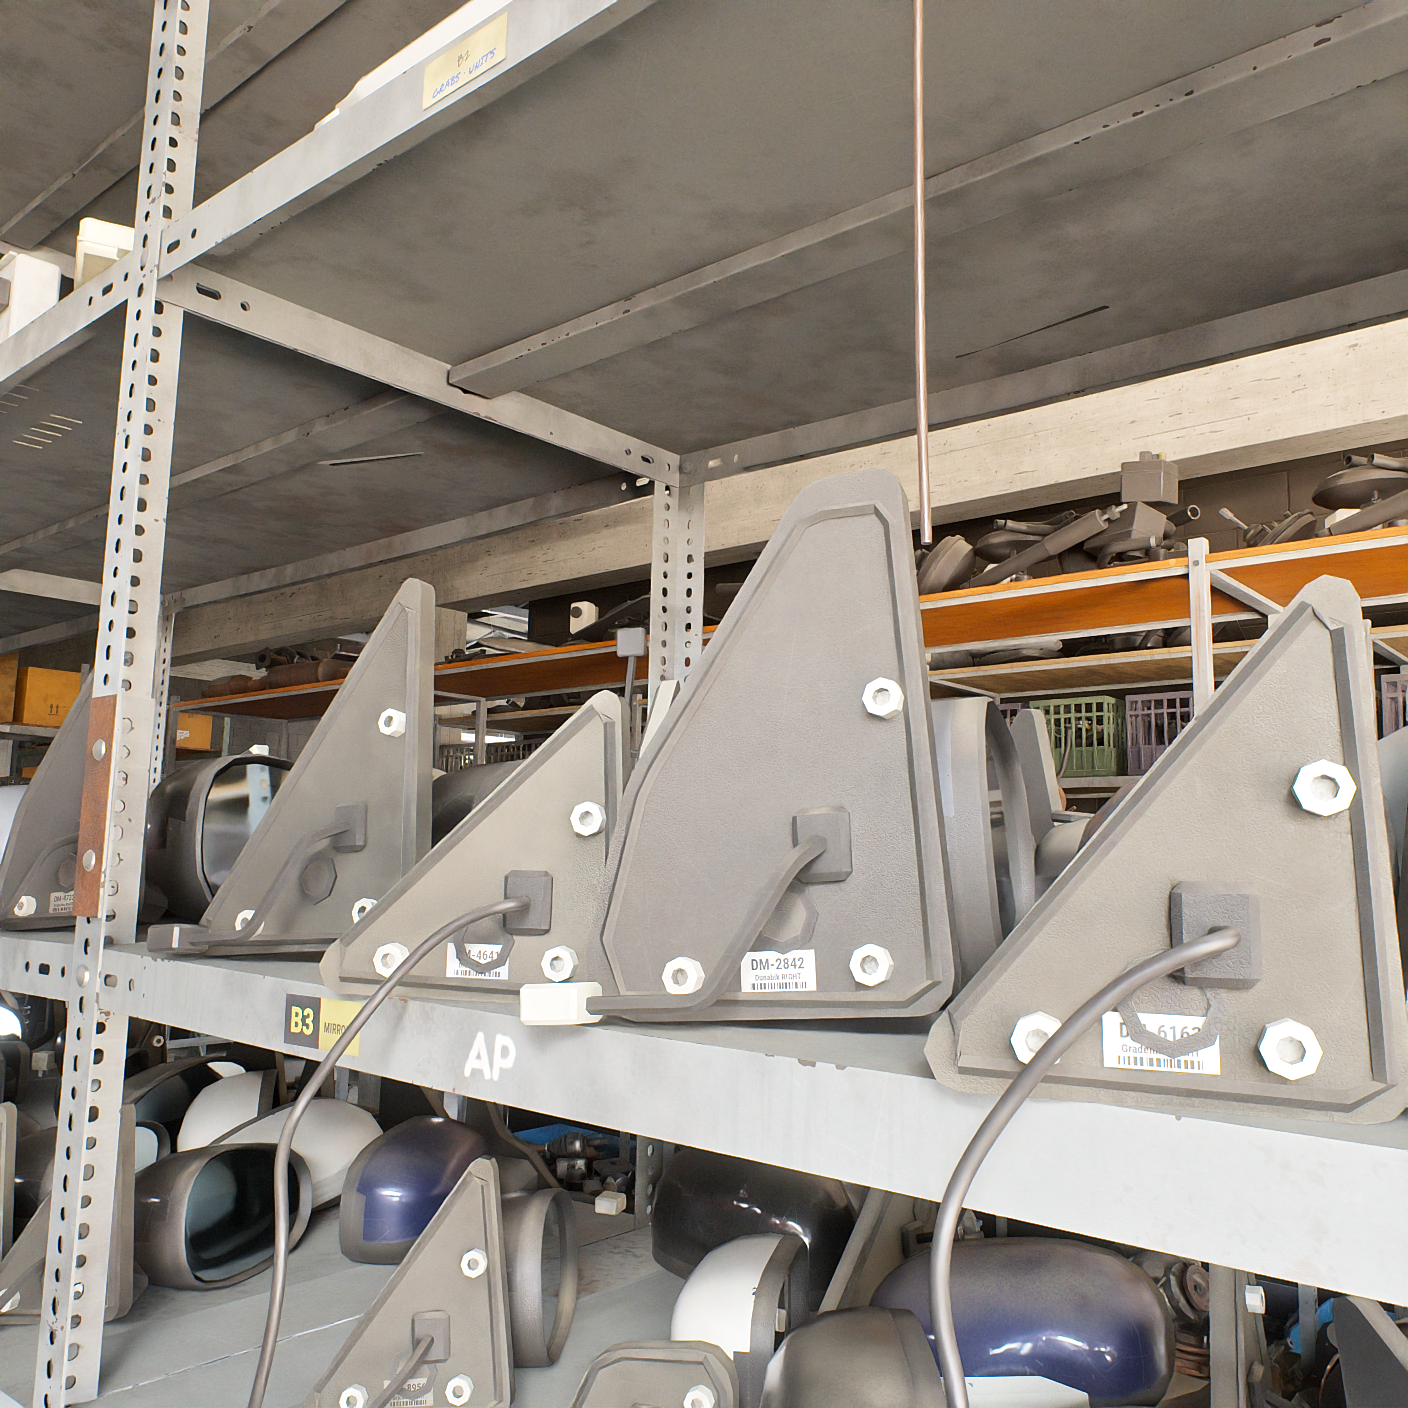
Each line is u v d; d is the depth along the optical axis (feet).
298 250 2.938
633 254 2.902
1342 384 13.121
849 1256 3.074
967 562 10.814
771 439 4.117
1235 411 13.836
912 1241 3.228
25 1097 5.873
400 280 3.078
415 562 23.995
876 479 1.714
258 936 2.428
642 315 3.102
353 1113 4.282
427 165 2.546
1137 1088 1.168
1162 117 2.241
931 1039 1.246
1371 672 12.610
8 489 4.922
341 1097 14.979
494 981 1.901
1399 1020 1.108
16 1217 3.560
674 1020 1.663
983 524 18.322
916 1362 2.069
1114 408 14.797
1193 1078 1.155
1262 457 14.089
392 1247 3.474
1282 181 2.528
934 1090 1.298
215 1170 3.381
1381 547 8.312
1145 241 2.781
